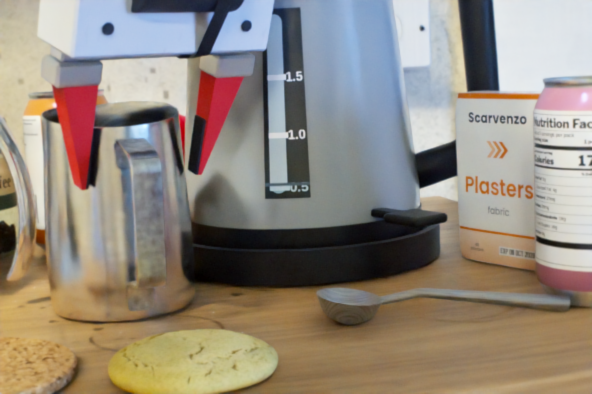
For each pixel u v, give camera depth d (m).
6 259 0.724
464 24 0.669
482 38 0.665
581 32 0.942
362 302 0.523
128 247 0.529
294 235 0.603
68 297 0.539
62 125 0.502
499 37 0.923
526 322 0.498
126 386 0.417
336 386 0.419
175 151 0.548
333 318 0.504
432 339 0.478
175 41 0.501
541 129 0.515
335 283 0.603
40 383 0.416
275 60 0.599
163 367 0.418
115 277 0.529
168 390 0.408
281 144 0.600
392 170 0.624
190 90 0.647
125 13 0.476
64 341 0.504
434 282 0.592
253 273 0.599
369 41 0.615
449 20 0.933
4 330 0.530
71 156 0.509
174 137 0.548
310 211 0.601
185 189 0.560
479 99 0.620
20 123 0.854
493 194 0.620
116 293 0.530
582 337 0.467
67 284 0.537
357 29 0.609
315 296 0.574
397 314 0.526
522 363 0.434
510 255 0.615
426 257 0.634
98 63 0.489
